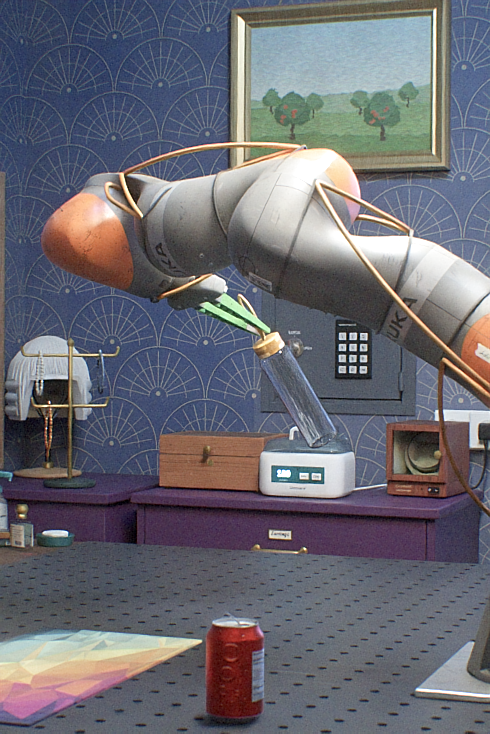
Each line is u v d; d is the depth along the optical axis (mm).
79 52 4002
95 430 4001
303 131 3766
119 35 3959
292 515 3335
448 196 3646
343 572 2819
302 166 1974
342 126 3729
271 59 3794
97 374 3644
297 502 3316
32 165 4058
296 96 3771
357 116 3715
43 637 2169
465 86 3626
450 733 1669
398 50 3674
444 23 3606
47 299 4047
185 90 3892
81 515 3470
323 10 3725
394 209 3695
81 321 4011
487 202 3611
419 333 1910
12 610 2398
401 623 2317
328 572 2818
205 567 2867
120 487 3590
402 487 3426
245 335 3842
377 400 3716
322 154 2003
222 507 3381
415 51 3659
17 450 4048
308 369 3773
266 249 1918
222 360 3866
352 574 2796
